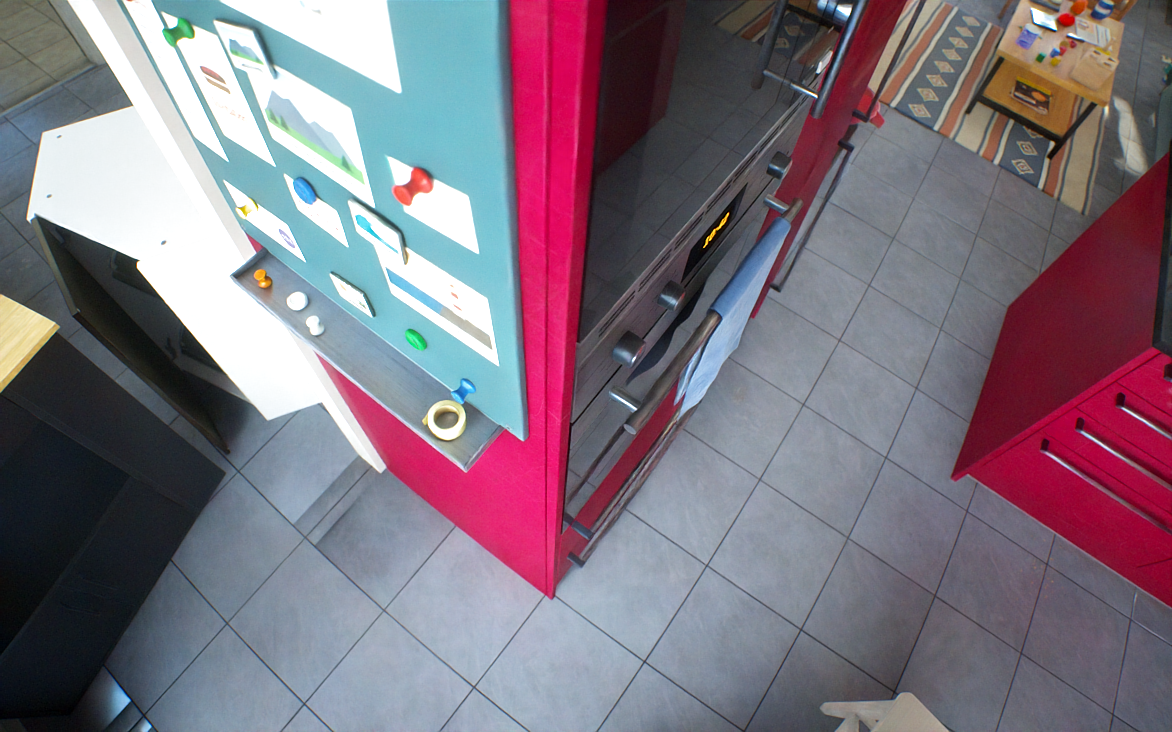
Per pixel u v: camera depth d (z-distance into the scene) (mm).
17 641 1156
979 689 1575
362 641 1582
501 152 343
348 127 429
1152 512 1450
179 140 734
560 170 342
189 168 773
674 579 1720
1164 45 3756
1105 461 1447
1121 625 1676
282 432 1879
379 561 1698
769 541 1789
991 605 1702
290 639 1567
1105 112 3183
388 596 1650
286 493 1780
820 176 1502
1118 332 1337
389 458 1626
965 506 1868
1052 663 1614
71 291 1187
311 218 620
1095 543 1734
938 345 2194
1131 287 1386
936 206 2595
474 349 591
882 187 2628
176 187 1331
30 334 1010
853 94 1197
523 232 412
